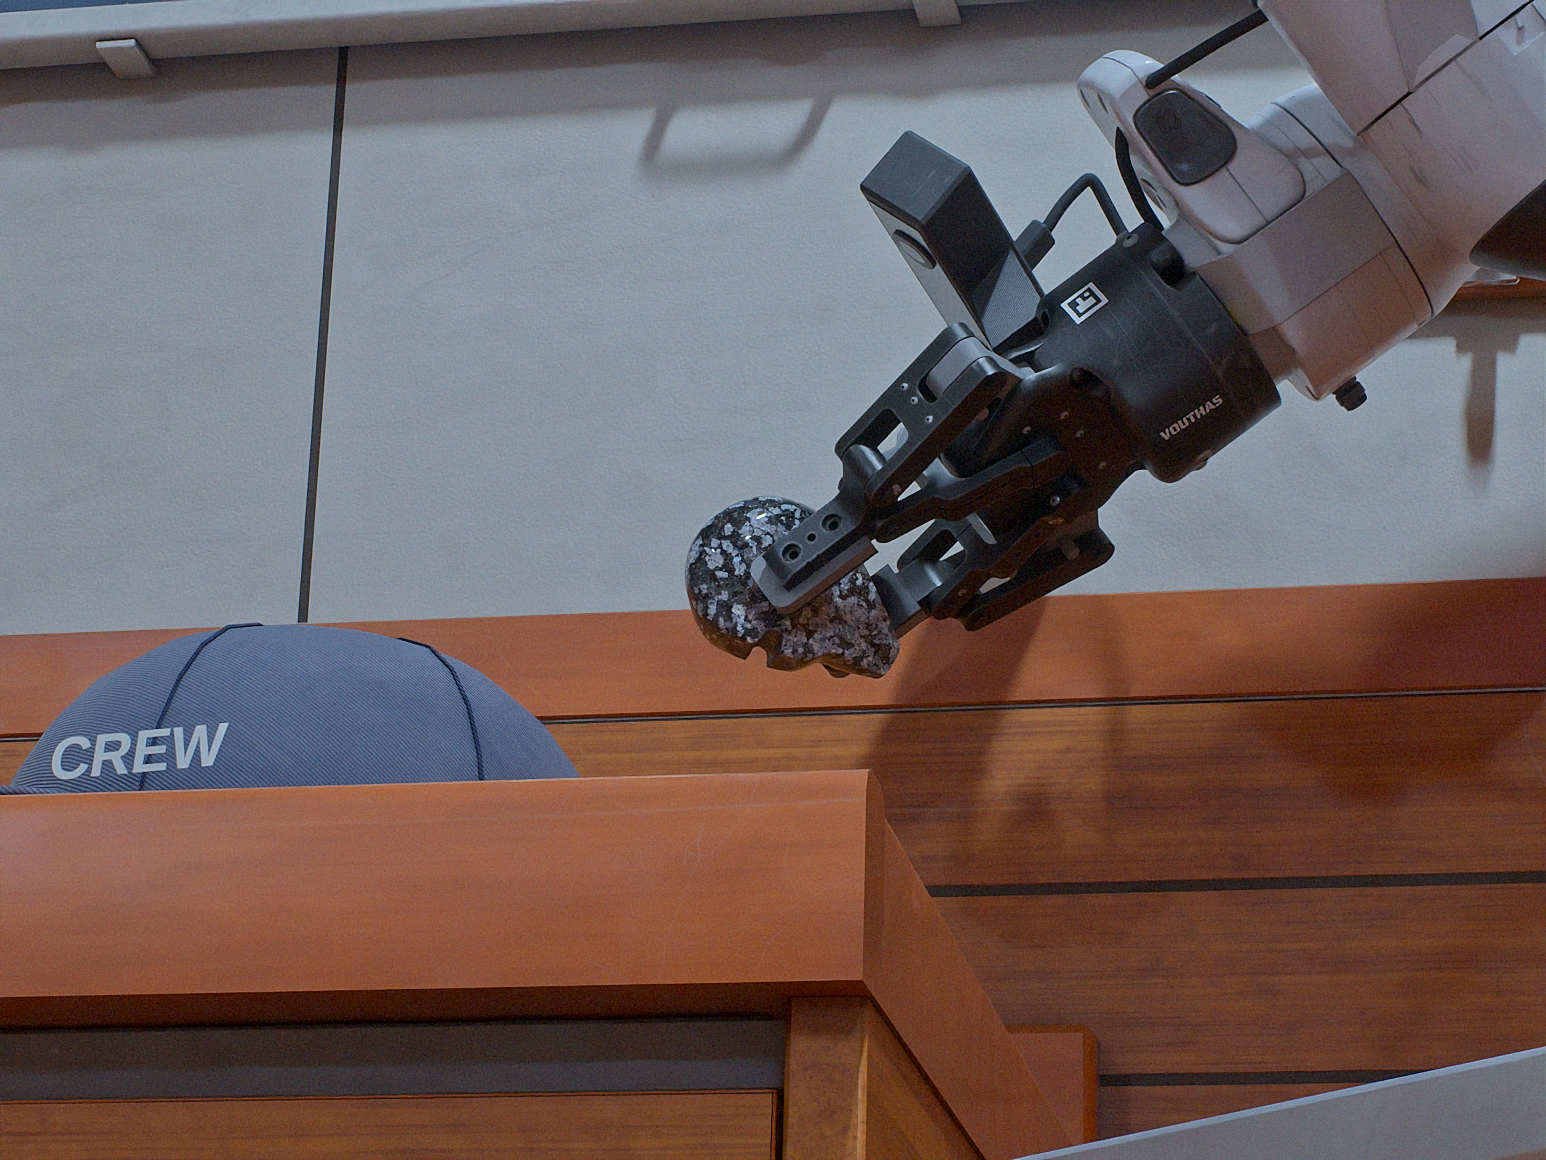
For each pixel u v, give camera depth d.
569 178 1.450
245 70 1.492
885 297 1.409
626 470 1.404
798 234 1.424
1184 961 1.303
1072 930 1.314
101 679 1.021
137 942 0.844
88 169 1.490
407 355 1.437
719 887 0.823
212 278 1.463
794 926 0.817
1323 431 1.359
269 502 1.426
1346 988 1.290
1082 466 1.248
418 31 1.463
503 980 0.825
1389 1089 0.538
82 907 0.849
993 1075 1.012
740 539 1.238
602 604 1.388
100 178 1.488
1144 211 1.244
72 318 1.469
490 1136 0.827
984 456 1.219
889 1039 0.850
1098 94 1.212
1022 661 1.349
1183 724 1.332
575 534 1.399
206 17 1.467
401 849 0.840
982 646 1.354
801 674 1.363
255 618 1.411
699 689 1.368
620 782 0.837
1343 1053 1.283
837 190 1.427
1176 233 1.229
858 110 1.437
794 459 1.393
